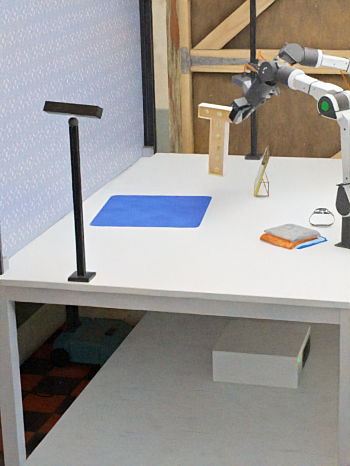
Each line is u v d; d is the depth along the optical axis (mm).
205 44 4580
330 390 3594
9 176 3131
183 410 3483
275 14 4502
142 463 3166
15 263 3114
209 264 3060
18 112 3169
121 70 4043
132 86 4179
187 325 4167
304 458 3169
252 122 4213
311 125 4592
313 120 4583
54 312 4753
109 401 3559
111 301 2938
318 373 3723
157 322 4205
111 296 2934
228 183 3906
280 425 3368
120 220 3493
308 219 3452
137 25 4200
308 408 3474
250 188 3832
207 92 4672
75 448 3263
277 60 3301
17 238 3207
